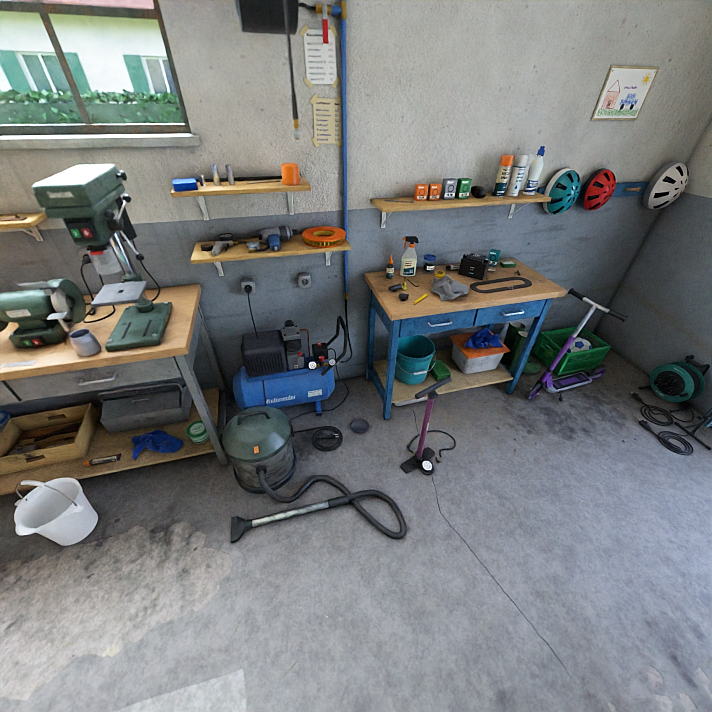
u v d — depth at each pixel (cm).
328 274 199.6
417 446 207.0
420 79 152.9
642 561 157.1
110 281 170.3
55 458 175.1
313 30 133.3
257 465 162.4
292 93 109.0
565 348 210.8
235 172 156.0
